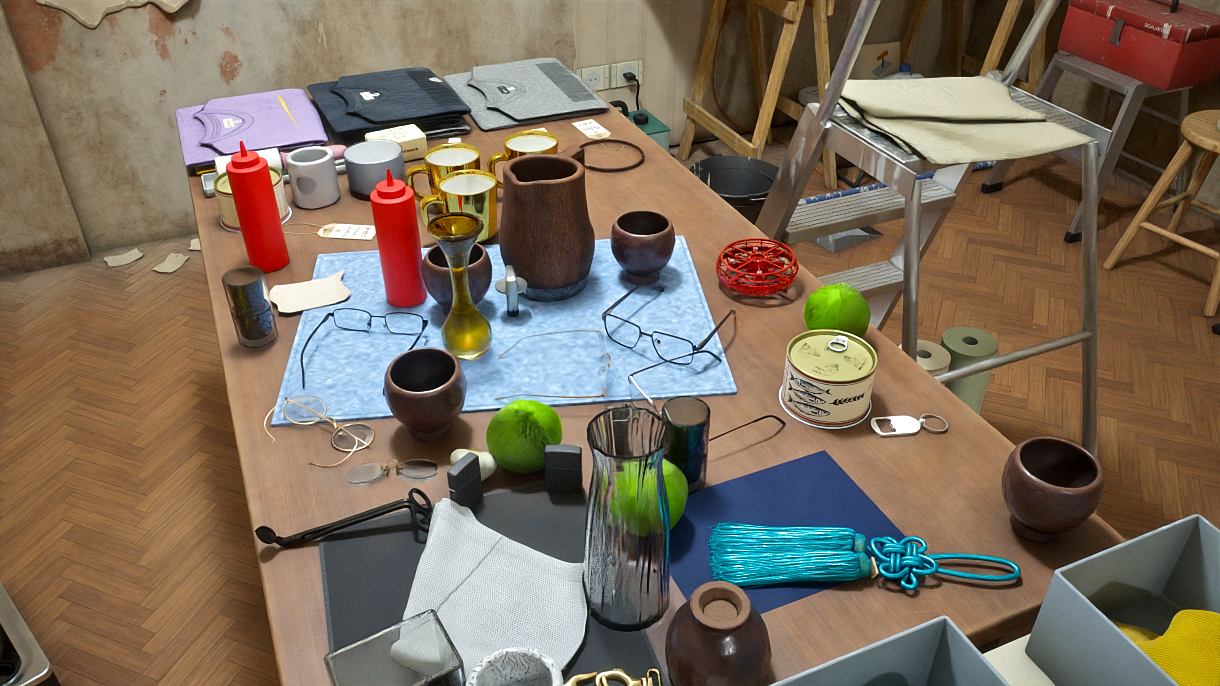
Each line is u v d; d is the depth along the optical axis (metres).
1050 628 0.813
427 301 1.320
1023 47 1.521
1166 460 2.168
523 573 0.917
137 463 2.173
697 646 0.782
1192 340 2.552
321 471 1.047
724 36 3.450
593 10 3.198
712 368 1.192
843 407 1.089
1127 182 3.332
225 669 1.725
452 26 3.037
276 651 0.856
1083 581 0.819
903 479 1.033
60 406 2.342
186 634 1.788
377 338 1.248
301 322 1.279
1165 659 0.728
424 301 1.320
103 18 2.640
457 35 3.059
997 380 2.413
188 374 2.446
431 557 0.920
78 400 2.361
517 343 1.237
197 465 2.167
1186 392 2.370
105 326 2.626
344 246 1.454
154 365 2.478
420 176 1.653
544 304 1.313
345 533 0.968
